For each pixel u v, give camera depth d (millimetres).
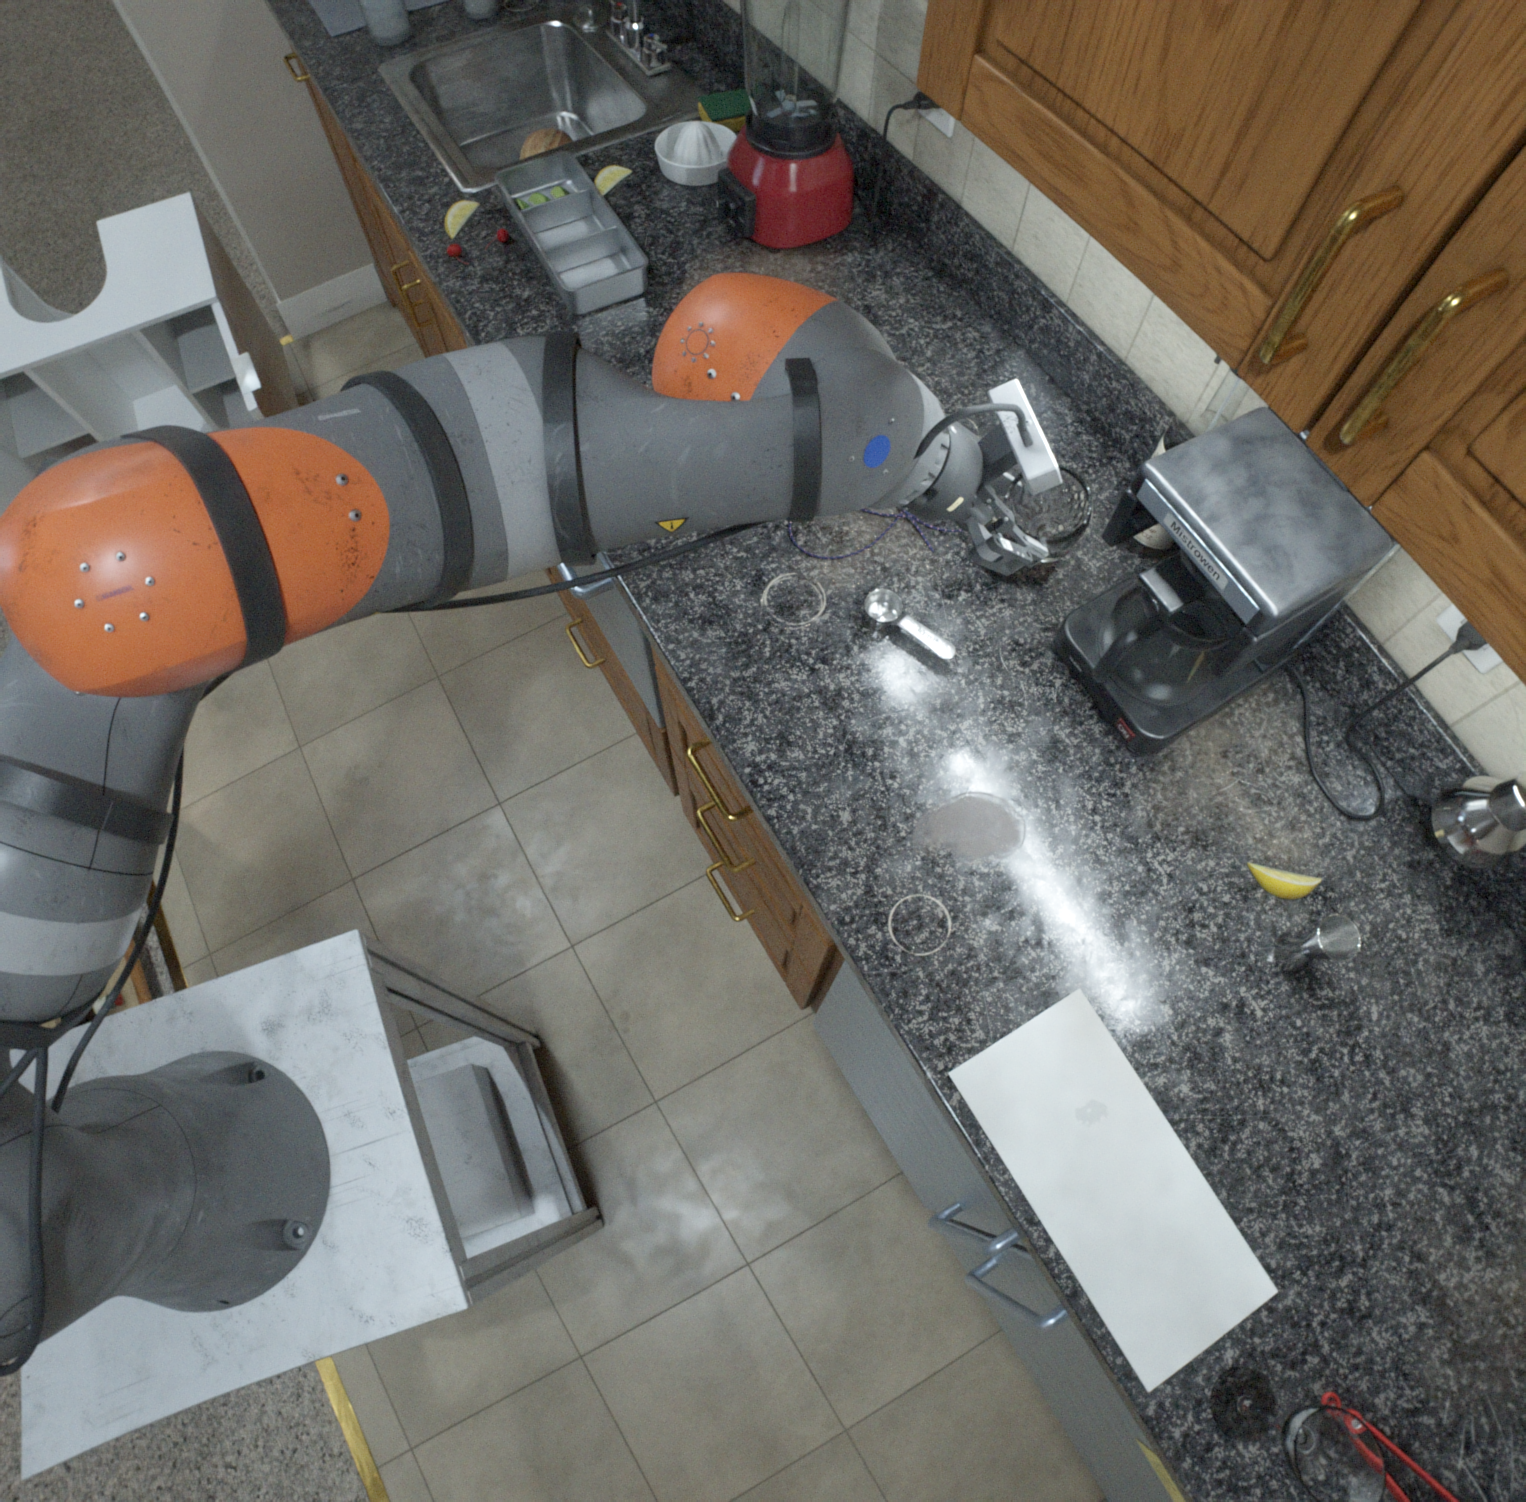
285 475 413
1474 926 886
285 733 1951
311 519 420
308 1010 885
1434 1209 777
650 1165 1626
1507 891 869
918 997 862
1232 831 928
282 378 2128
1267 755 962
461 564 491
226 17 1722
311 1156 806
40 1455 723
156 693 437
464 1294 788
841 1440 1440
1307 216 452
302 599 430
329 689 1994
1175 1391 721
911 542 1061
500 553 508
